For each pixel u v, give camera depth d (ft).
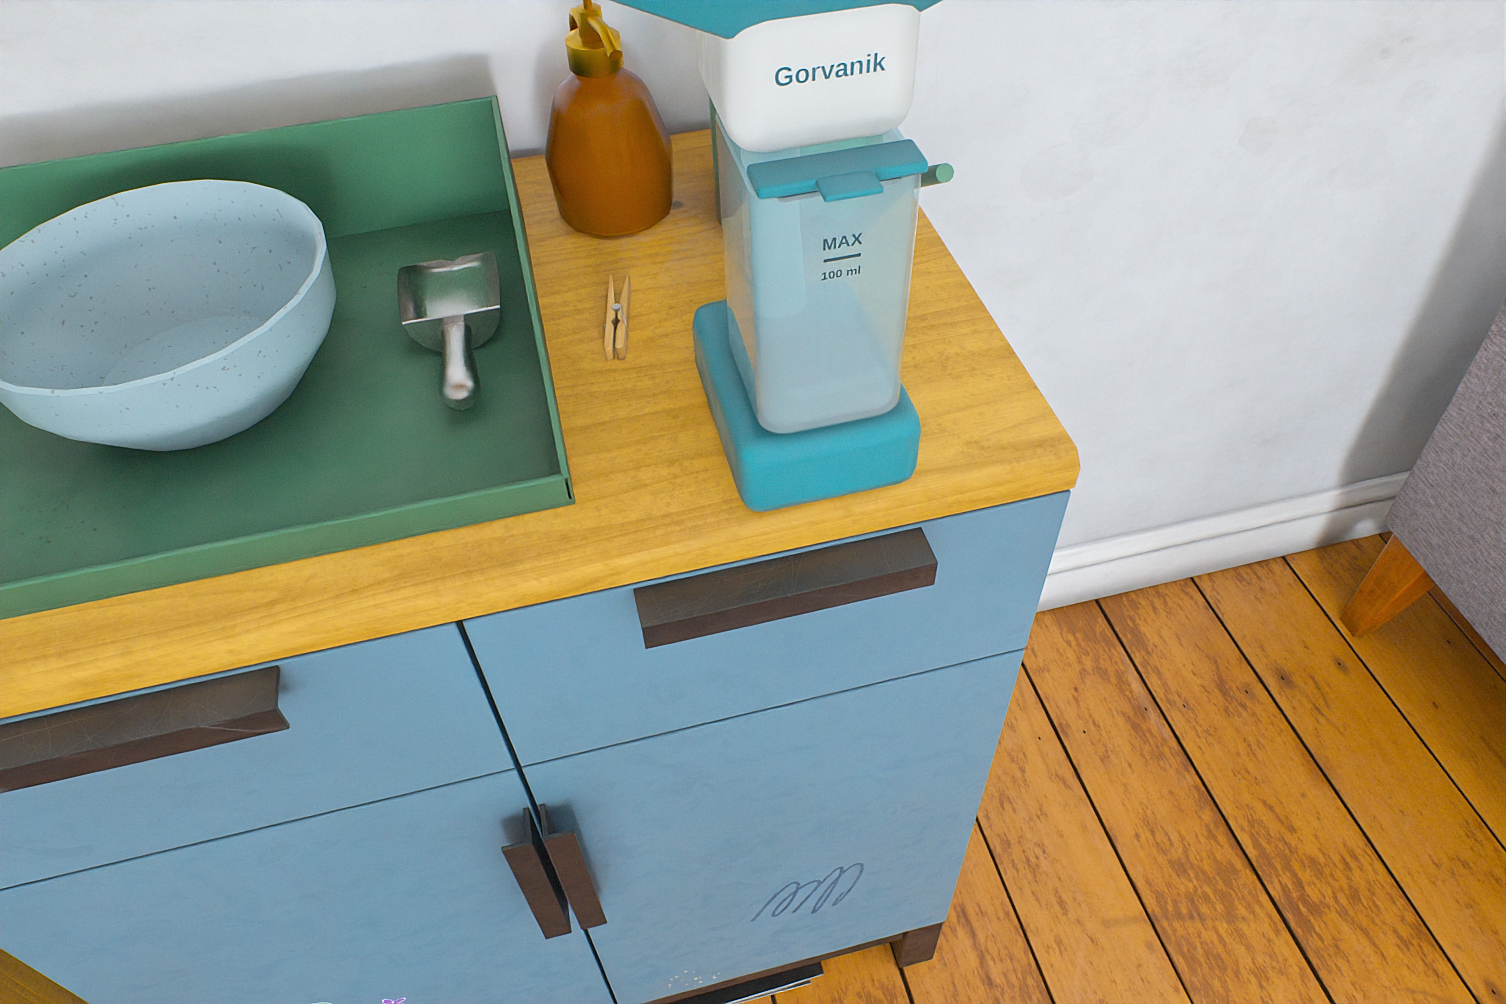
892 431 1.693
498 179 2.347
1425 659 4.578
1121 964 3.769
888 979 3.759
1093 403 3.898
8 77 2.237
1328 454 4.531
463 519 1.765
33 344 1.925
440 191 2.334
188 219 2.073
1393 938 3.800
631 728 2.128
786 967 3.510
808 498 1.753
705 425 1.927
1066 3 2.710
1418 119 3.285
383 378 2.023
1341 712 4.418
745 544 1.787
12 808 1.820
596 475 1.851
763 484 1.699
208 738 1.674
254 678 1.701
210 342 2.081
